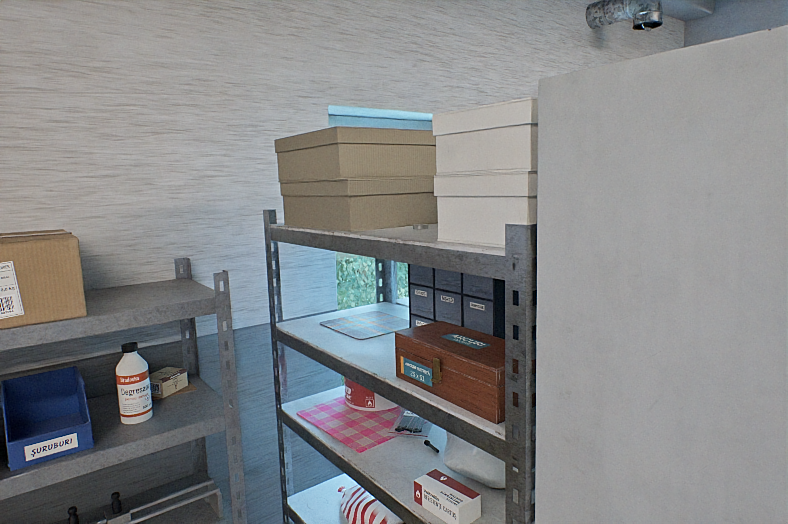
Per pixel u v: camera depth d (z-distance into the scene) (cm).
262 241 171.0
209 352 163.6
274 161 171.0
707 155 52.0
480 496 95.3
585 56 269.8
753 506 52.1
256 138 166.5
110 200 142.9
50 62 131.9
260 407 175.9
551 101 65.8
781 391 49.1
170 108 150.1
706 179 52.3
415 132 119.9
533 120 70.7
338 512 144.4
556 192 66.7
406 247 91.4
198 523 136.8
